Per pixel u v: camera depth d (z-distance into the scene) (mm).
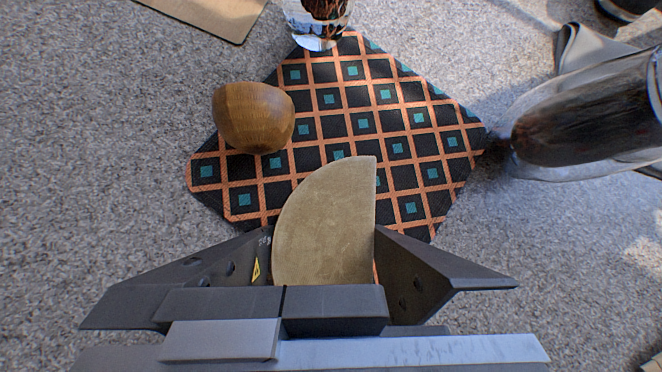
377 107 188
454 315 166
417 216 174
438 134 190
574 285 181
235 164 166
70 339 138
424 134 188
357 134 182
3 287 139
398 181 177
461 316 166
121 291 52
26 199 150
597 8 244
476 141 192
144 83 174
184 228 157
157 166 163
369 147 180
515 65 218
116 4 185
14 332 135
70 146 159
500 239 181
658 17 255
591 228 192
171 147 167
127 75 174
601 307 180
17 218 147
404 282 87
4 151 154
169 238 155
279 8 201
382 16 212
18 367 132
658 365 167
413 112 191
